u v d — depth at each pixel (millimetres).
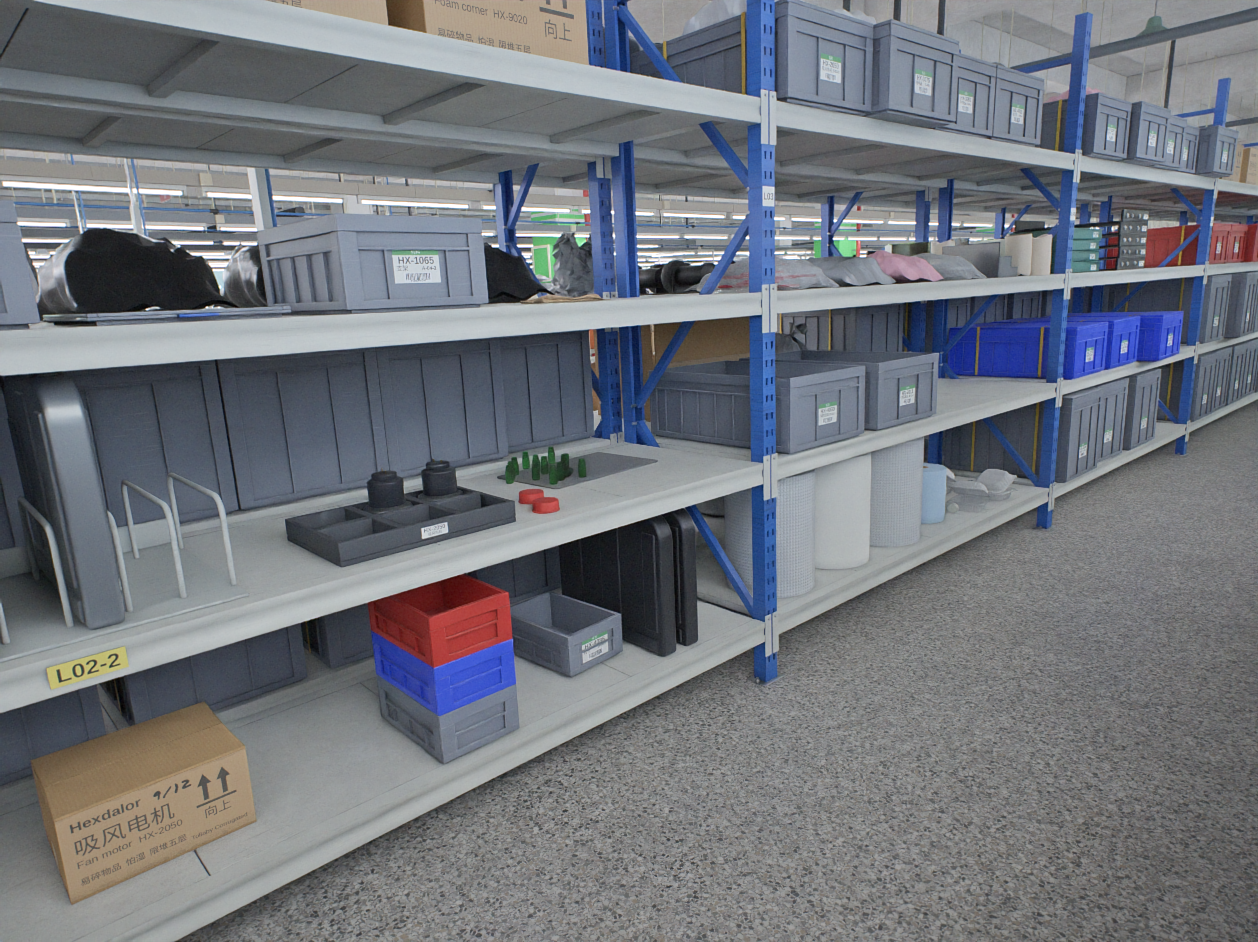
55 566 1314
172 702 1999
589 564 2417
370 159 2633
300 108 1898
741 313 2190
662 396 2793
